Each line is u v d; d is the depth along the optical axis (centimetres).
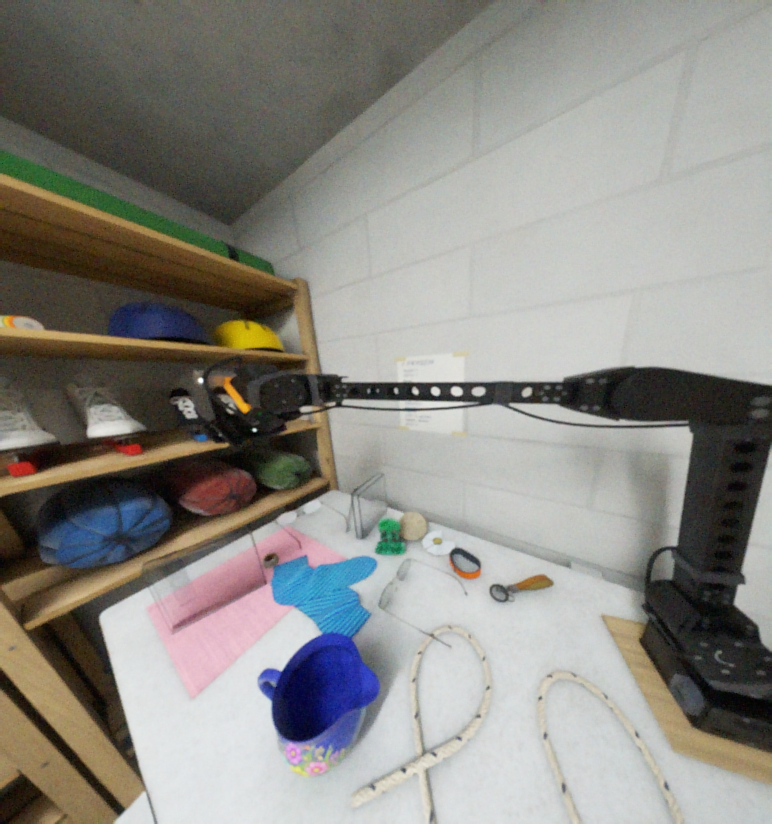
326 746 21.9
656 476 44.7
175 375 83.4
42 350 49.9
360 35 42.3
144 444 62.1
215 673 32.9
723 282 34.6
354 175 59.7
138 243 49.4
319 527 66.1
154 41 42.4
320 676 30.9
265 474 81.2
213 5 38.5
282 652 35.6
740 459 20.9
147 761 25.6
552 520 57.3
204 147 61.4
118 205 47.1
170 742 26.8
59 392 63.8
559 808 22.1
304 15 39.8
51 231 45.0
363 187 59.3
